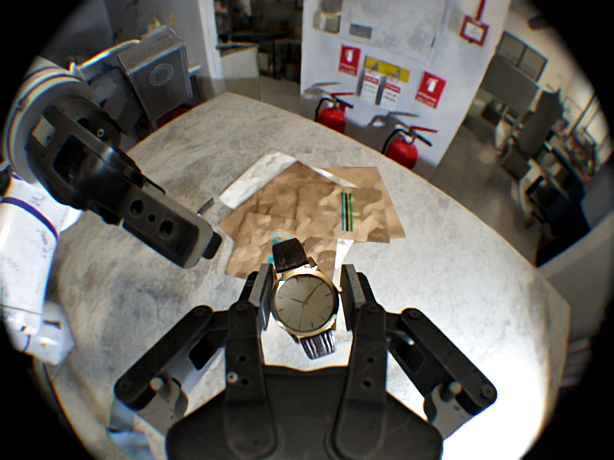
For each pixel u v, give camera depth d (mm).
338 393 51
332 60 789
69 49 1103
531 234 1550
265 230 475
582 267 417
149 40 81
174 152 635
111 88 2443
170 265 419
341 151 644
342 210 512
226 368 53
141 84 93
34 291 77
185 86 131
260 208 508
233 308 86
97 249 418
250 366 54
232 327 75
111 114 89
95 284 363
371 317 81
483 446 171
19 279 60
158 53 84
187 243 74
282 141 661
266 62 2923
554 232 1500
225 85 1638
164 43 85
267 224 483
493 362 298
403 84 689
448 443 206
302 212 504
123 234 452
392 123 860
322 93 967
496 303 381
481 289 405
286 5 2168
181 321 74
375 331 74
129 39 1530
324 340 111
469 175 1960
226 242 459
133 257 419
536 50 1641
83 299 333
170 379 53
